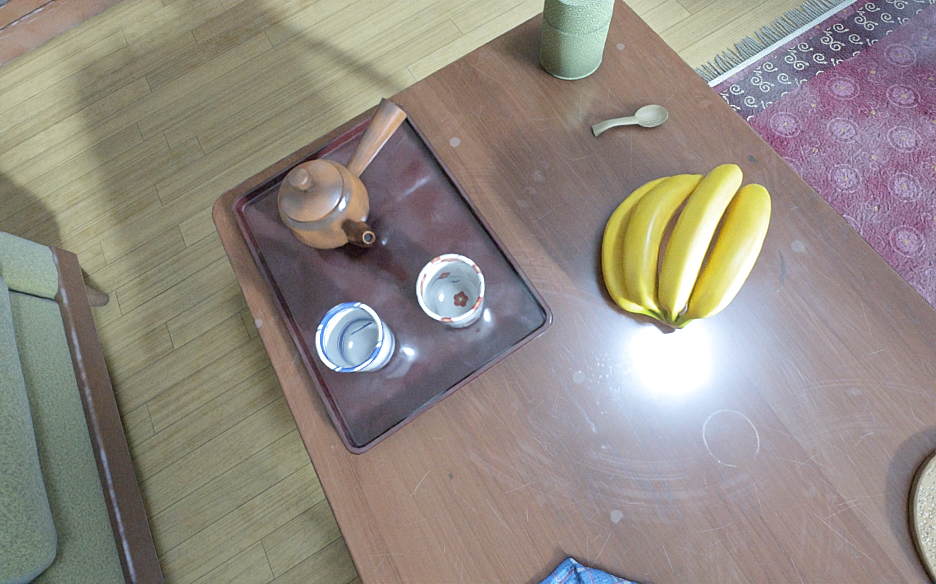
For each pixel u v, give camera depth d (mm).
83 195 1138
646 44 565
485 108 560
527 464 426
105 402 817
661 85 543
